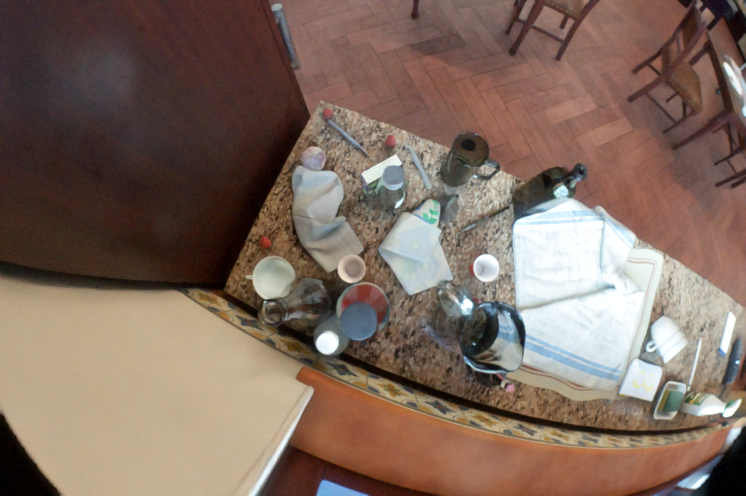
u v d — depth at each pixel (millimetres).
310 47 1839
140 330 276
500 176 651
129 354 219
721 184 1537
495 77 1786
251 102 493
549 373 533
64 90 172
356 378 482
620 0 2156
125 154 280
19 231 153
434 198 637
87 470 63
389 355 552
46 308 170
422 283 585
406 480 338
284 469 293
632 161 1648
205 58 344
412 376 541
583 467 324
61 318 180
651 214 1550
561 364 537
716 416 407
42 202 180
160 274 411
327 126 681
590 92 1783
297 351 493
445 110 1712
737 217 1539
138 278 361
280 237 613
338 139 672
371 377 519
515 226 615
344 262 566
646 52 1956
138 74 254
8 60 91
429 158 661
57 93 165
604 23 2012
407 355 552
